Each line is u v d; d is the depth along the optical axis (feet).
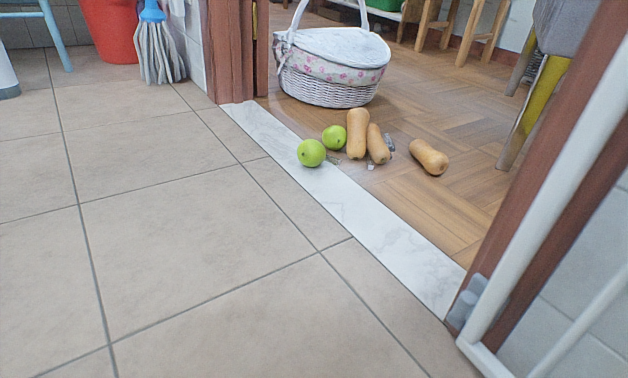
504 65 5.932
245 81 3.625
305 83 3.636
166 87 3.860
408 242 2.163
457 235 2.256
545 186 0.992
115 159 2.625
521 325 1.362
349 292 1.815
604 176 0.992
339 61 3.327
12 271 1.738
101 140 2.829
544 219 1.015
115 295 1.679
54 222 2.038
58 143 2.736
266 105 3.696
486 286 1.380
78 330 1.522
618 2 0.871
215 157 2.771
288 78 3.744
